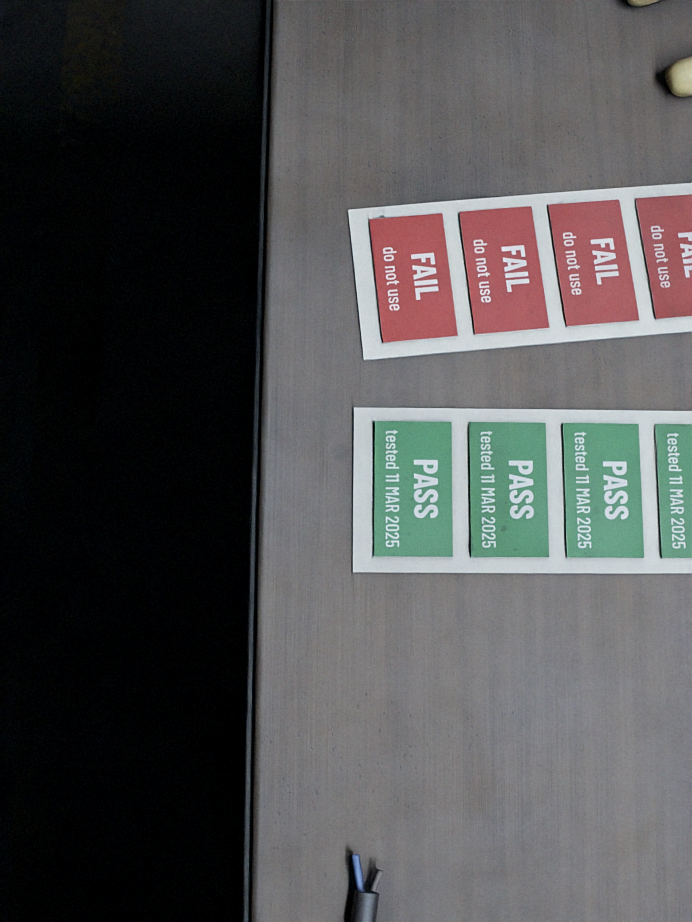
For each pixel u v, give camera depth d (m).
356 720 0.370
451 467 0.384
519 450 0.385
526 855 0.361
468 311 0.396
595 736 0.369
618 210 0.403
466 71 0.416
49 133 1.388
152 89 1.400
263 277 0.404
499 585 0.378
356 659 0.373
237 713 1.251
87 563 1.283
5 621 1.269
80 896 1.211
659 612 0.377
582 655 0.374
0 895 1.210
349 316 0.397
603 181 0.407
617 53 0.418
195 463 1.306
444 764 0.367
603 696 0.371
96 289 1.347
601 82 0.415
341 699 0.371
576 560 0.379
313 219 0.404
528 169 0.408
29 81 1.402
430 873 0.360
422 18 0.420
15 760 1.239
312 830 0.363
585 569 0.379
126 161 1.380
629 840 0.362
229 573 1.281
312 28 0.419
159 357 1.331
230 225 1.364
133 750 1.242
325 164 0.408
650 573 0.379
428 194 0.406
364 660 0.373
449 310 0.395
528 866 0.361
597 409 0.390
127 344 1.334
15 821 1.226
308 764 0.367
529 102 0.414
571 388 0.392
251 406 1.319
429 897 0.359
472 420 0.388
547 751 0.368
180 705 1.252
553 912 0.358
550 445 0.387
